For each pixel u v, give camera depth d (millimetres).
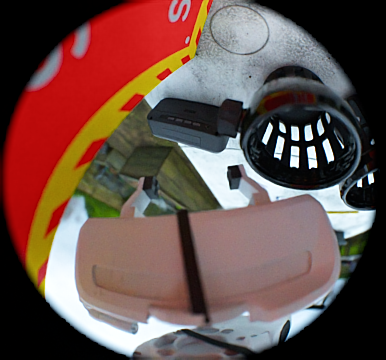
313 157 169
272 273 54
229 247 67
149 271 64
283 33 55
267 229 69
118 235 80
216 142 169
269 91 61
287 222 68
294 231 63
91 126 55
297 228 64
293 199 77
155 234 78
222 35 87
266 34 66
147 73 72
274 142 127
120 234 80
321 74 67
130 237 78
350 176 58
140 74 66
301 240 59
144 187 116
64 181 51
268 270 56
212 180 447
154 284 61
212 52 111
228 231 73
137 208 113
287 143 125
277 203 78
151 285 60
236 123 94
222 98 169
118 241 77
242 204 536
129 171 2086
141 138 2005
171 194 2002
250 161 111
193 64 135
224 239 70
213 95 170
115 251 73
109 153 3021
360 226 204
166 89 190
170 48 72
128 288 59
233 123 94
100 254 72
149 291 58
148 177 123
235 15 59
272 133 127
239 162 292
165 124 178
